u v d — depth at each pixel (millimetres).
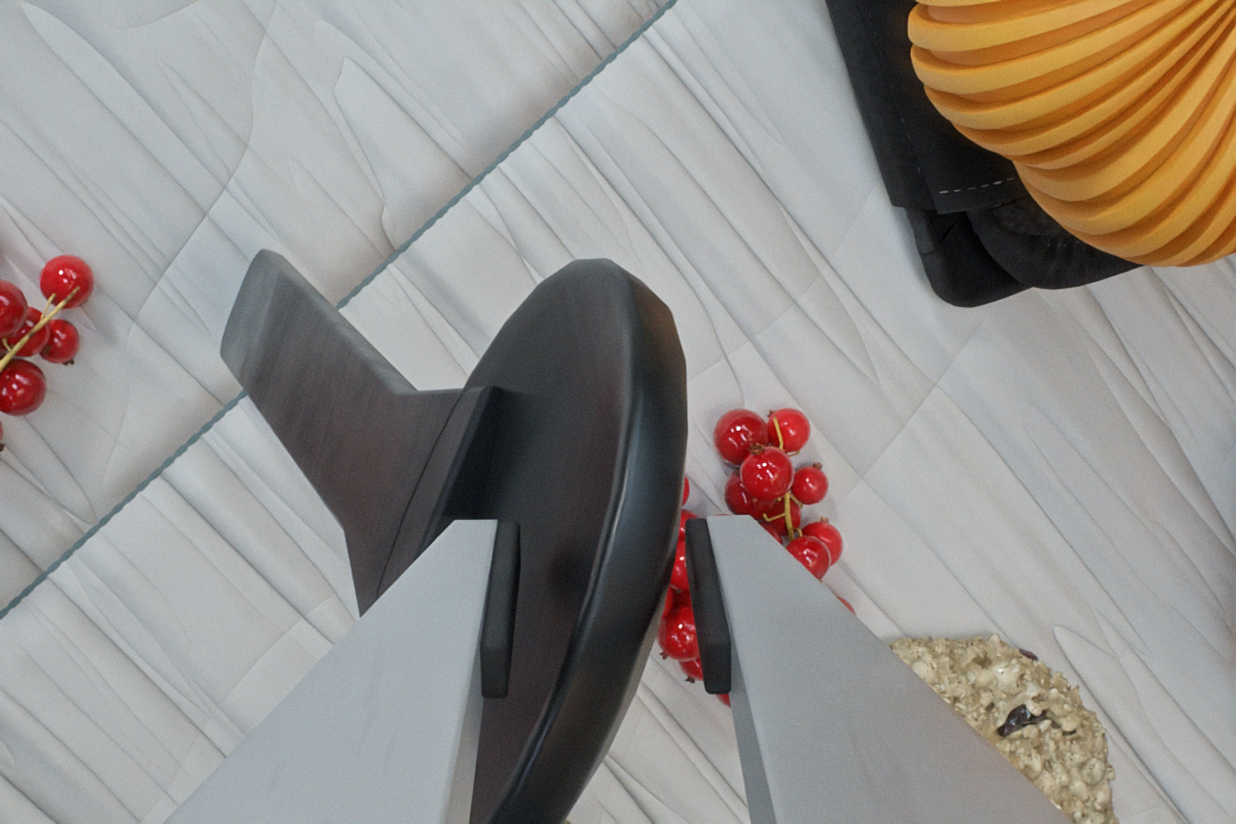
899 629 426
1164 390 435
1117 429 433
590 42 386
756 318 405
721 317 403
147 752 385
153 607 381
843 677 138
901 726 129
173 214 370
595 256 394
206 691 387
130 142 365
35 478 371
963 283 408
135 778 386
